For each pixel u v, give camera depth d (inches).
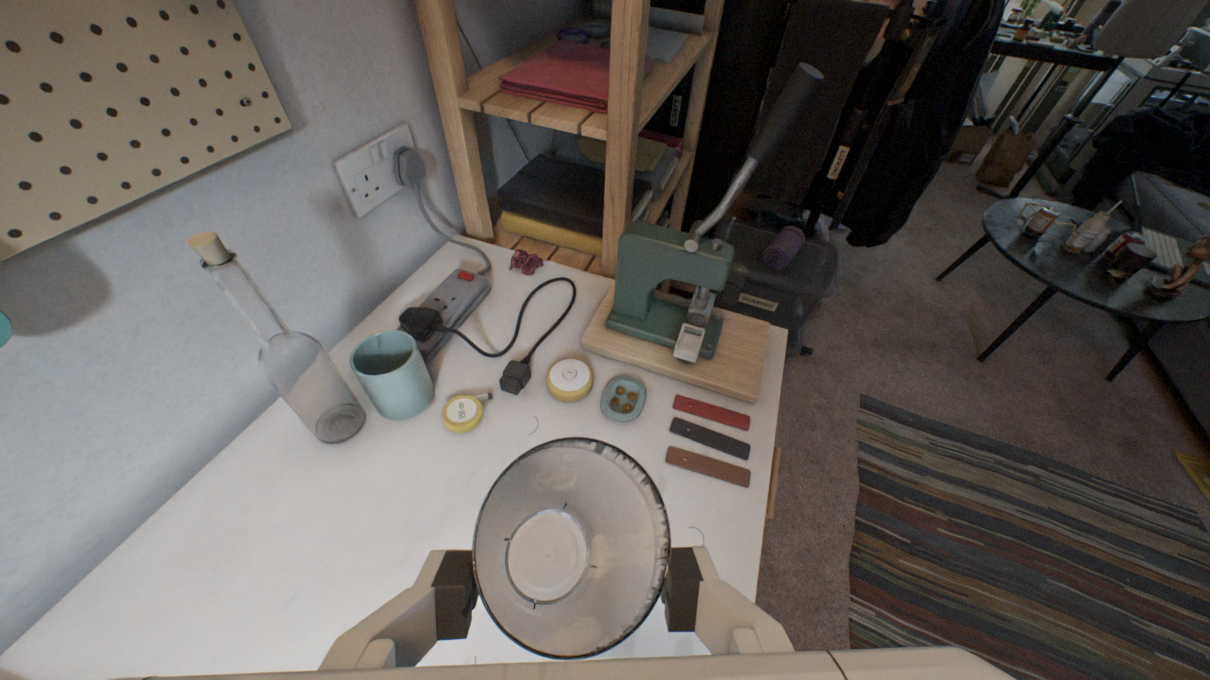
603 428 23.60
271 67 19.29
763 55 55.89
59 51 12.97
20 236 13.27
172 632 16.50
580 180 37.23
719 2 40.87
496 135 36.89
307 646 16.50
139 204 16.40
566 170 38.23
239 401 22.24
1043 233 65.24
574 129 26.40
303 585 17.80
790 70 43.46
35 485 15.88
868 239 58.30
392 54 24.98
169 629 16.55
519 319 28.26
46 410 15.59
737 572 19.25
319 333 25.67
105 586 17.32
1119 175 85.25
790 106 16.77
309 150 21.98
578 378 24.58
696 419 24.38
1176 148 80.00
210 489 20.07
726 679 3.58
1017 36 91.28
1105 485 56.32
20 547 15.97
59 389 15.73
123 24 14.04
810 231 54.07
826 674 3.67
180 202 17.57
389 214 28.17
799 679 3.62
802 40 41.55
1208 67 87.96
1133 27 77.83
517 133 39.91
